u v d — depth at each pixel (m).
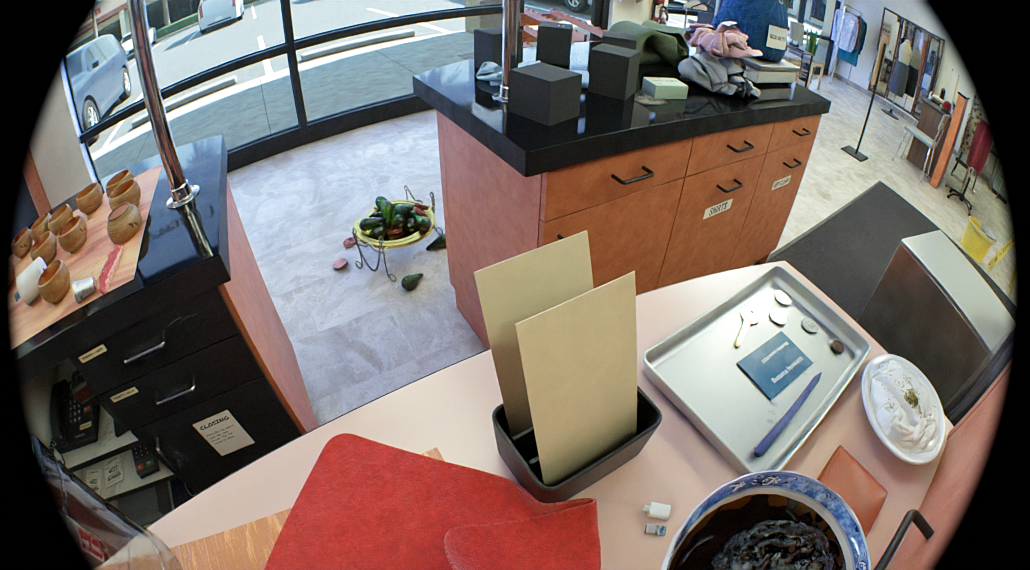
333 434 0.362
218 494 0.304
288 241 2.115
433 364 1.602
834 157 3.205
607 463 0.305
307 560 0.274
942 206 2.875
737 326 0.456
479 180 1.204
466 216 1.376
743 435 0.359
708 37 1.131
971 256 2.278
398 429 0.370
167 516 0.275
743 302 0.481
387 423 0.374
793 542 0.212
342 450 0.349
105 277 0.546
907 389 0.337
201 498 0.297
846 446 0.340
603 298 0.273
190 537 0.267
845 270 2.041
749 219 1.571
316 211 2.306
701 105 1.088
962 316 1.088
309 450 0.348
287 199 2.407
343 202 2.364
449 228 1.551
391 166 2.650
